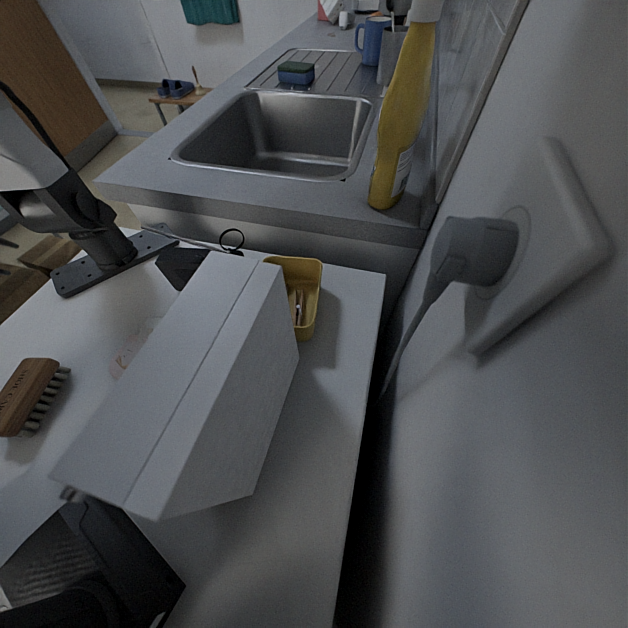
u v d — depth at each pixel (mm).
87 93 2319
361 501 456
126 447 122
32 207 307
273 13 1655
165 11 1782
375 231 401
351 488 257
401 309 473
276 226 446
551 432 93
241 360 154
